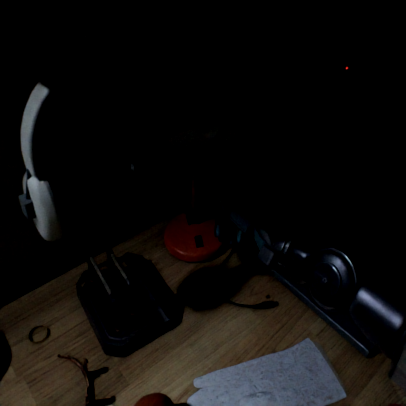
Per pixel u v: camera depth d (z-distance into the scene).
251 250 0.765
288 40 0.911
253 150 0.643
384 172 1.000
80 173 0.673
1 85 0.528
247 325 0.630
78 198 0.691
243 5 0.416
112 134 0.685
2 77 0.525
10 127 0.561
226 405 0.527
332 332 0.624
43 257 0.691
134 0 0.330
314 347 0.599
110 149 0.695
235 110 0.486
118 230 0.787
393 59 1.342
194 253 0.725
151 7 0.344
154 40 0.667
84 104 0.627
